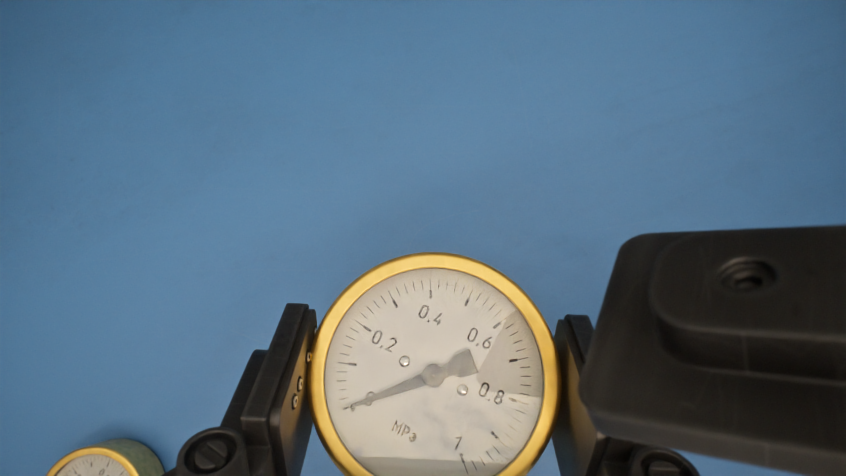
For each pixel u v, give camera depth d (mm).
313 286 338
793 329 50
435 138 356
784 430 51
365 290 131
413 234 344
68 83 372
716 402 55
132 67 373
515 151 353
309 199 350
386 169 353
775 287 55
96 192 355
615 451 102
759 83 358
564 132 355
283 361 114
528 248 340
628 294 72
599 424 63
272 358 115
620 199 344
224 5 381
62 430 325
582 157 351
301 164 355
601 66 364
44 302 341
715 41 365
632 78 361
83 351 334
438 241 342
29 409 328
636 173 348
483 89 363
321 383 126
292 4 380
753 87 358
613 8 372
